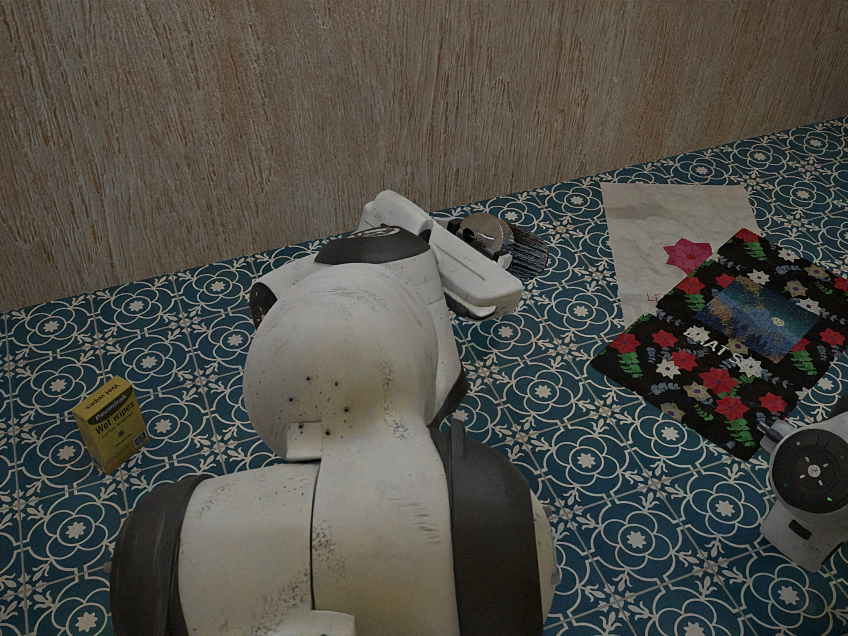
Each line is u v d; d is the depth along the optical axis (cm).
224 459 115.6
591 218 151.3
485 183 152.5
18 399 122.8
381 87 132.9
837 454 73.5
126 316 134.4
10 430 118.9
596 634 98.6
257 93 126.4
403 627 40.3
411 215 88.0
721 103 160.1
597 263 143.0
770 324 132.8
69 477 113.6
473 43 133.6
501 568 40.2
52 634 98.6
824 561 86.4
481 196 154.2
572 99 147.3
